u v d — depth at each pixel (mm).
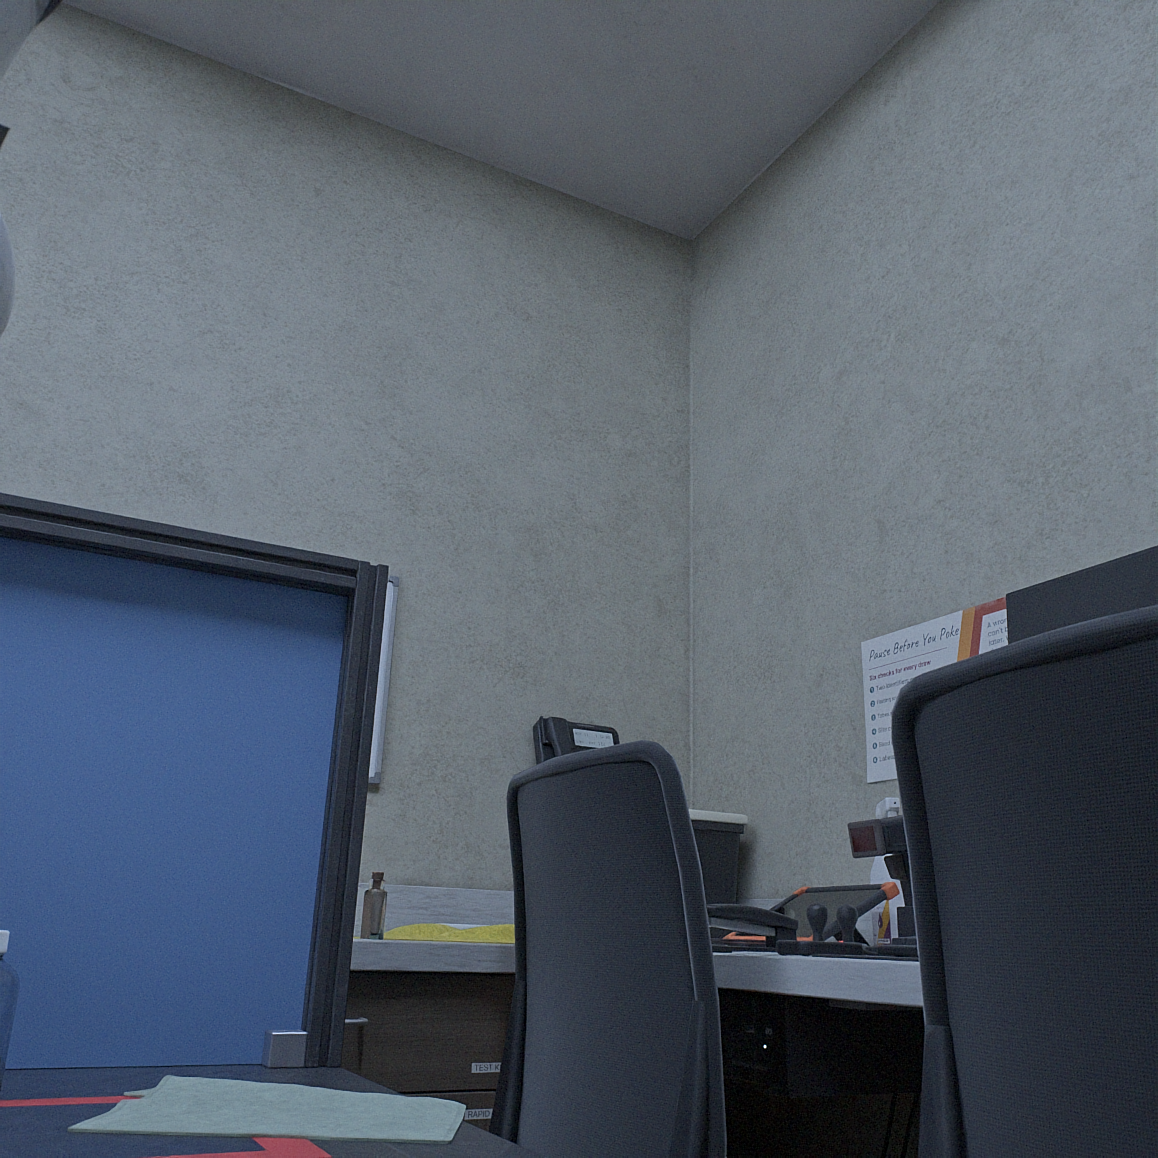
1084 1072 712
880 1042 1247
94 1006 1121
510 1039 1416
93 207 2193
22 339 2054
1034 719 758
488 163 2719
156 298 2204
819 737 2129
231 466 2183
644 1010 1159
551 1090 1292
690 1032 1087
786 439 2413
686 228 2948
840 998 1078
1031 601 1464
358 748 1292
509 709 2332
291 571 1308
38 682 1180
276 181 2413
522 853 1478
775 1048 1210
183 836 1206
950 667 832
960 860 836
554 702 2390
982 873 810
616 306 2793
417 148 2625
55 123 2203
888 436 2107
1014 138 1947
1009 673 776
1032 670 757
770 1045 1218
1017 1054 768
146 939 1161
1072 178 1809
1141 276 1652
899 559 2017
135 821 1187
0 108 2156
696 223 2926
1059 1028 734
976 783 814
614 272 2822
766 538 2413
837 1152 1887
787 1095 1174
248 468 2199
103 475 2058
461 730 2266
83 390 2083
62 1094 929
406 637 2264
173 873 1191
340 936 1219
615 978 1205
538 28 2316
